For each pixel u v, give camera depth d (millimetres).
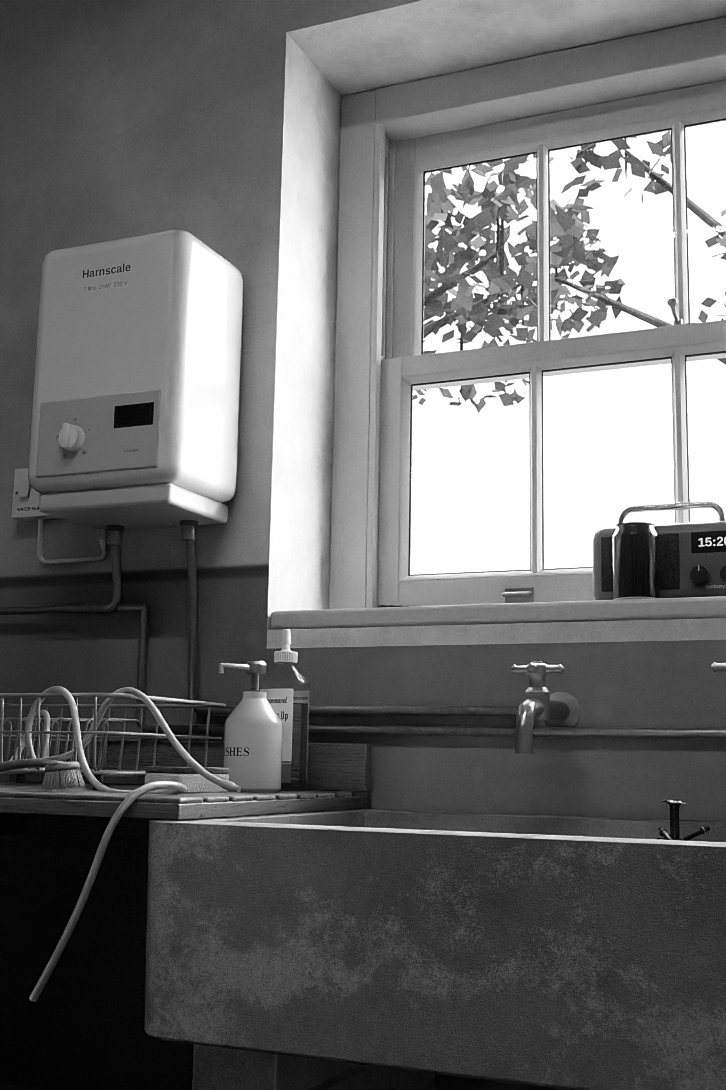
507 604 1843
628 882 1162
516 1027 1184
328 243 2279
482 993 1201
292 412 2110
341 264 2299
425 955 1228
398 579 2182
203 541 2062
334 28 2147
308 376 2174
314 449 2182
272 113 2145
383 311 2297
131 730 2059
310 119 2234
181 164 2204
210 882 1332
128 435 1896
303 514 2130
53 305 1996
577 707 1769
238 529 2040
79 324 1970
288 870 1299
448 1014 1211
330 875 1279
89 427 1927
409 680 1881
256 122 2155
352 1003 1251
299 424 2133
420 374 2229
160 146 2228
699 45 2094
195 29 2240
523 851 1205
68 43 2353
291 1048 1269
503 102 2236
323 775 1882
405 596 2172
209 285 1976
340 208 2319
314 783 1885
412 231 2337
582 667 1781
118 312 1943
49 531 2189
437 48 2201
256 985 1294
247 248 2121
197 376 1929
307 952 1277
